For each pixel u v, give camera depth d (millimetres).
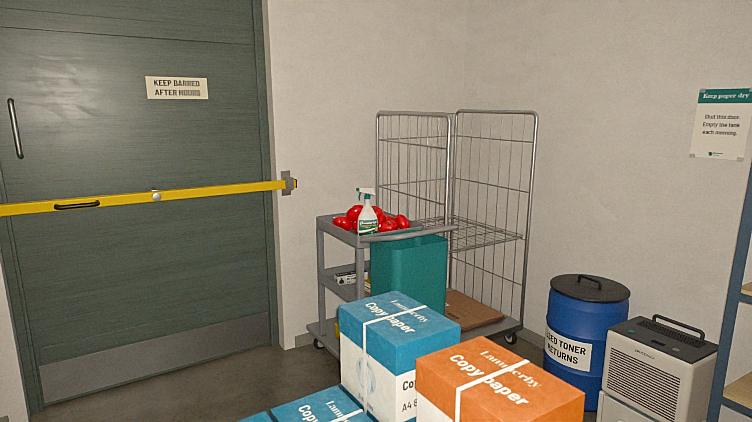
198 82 2620
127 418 2459
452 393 1073
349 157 3080
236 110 2755
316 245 3078
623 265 2598
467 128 3478
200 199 2746
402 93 3196
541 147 2952
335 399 1465
